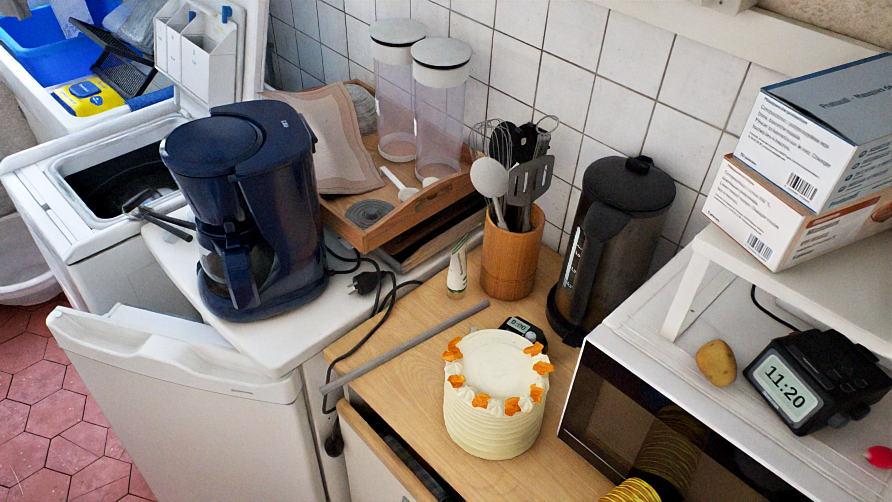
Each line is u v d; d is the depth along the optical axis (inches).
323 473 52.49
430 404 39.08
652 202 35.10
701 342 30.53
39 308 85.87
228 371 43.49
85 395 76.14
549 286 46.95
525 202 39.33
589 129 41.70
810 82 23.63
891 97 22.98
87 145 57.37
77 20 69.41
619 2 35.29
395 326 43.58
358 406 47.27
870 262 25.55
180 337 43.38
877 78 24.03
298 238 39.43
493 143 41.62
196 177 34.79
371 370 40.80
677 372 29.12
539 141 35.67
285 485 51.76
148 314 47.12
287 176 36.01
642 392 29.51
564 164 44.84
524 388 34.48
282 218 37.75
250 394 42.52
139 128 59.84
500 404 33.22
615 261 37.67
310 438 47.97
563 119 42.93
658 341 30.48
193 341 43.17
